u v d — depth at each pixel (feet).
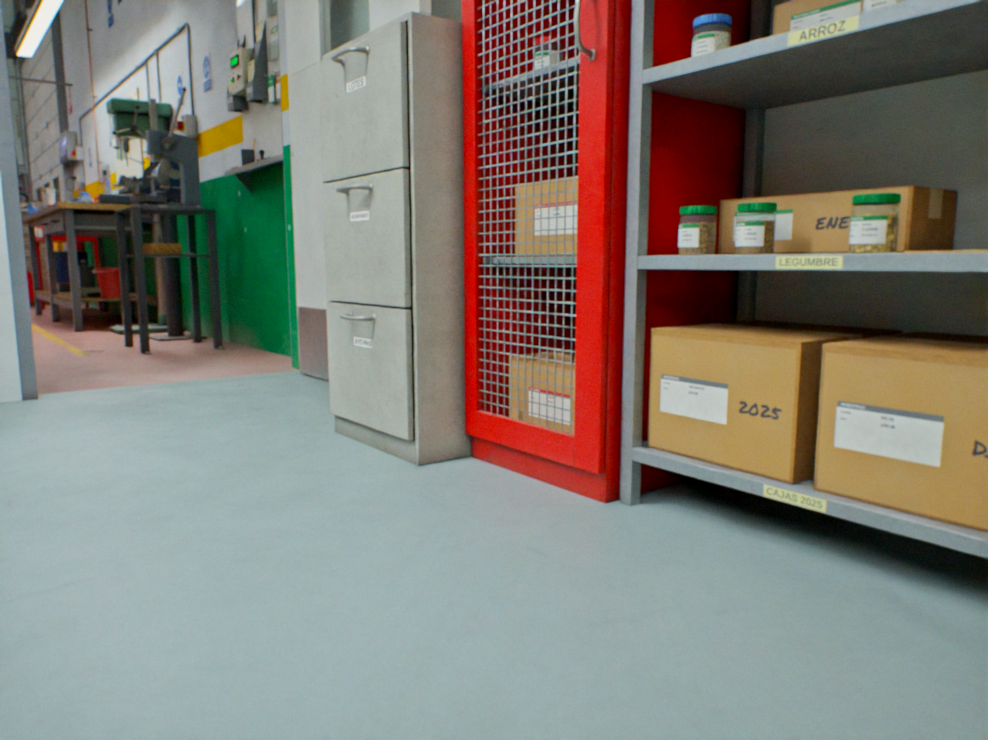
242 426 7.407
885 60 4.039
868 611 3.472
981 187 4.327
